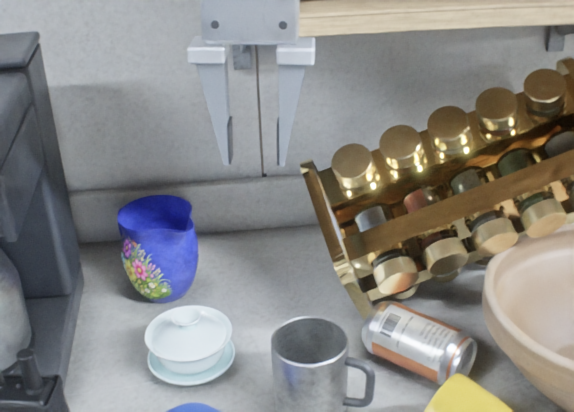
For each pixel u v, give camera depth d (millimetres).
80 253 1172
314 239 1185
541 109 903
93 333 1012
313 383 819
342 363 827
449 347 875
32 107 870
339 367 825
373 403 891
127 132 1137
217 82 573
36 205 939
